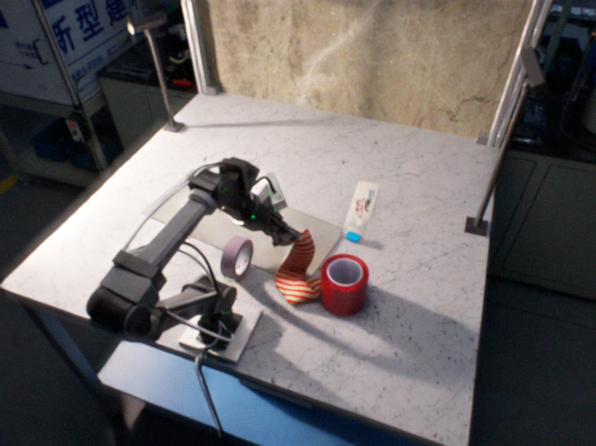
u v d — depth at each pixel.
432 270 1.197
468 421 0.920
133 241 1.288
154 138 1.648
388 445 1.473
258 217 0.927
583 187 1.721
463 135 1.628
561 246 1.937
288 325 1.086
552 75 2.077
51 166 2.650
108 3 2.184
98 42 2.180
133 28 1.380
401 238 1.280
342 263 1.108
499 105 1.503
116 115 2.318
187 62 2.225
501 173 1.798
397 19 1.439
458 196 1.402
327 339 1.057
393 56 1.524
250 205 0.919
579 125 1.761
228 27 1.667
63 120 2.832
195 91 2.035
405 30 1.454
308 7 1.514
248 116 1.743
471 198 1.394
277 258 1.230
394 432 0.957
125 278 0.712
